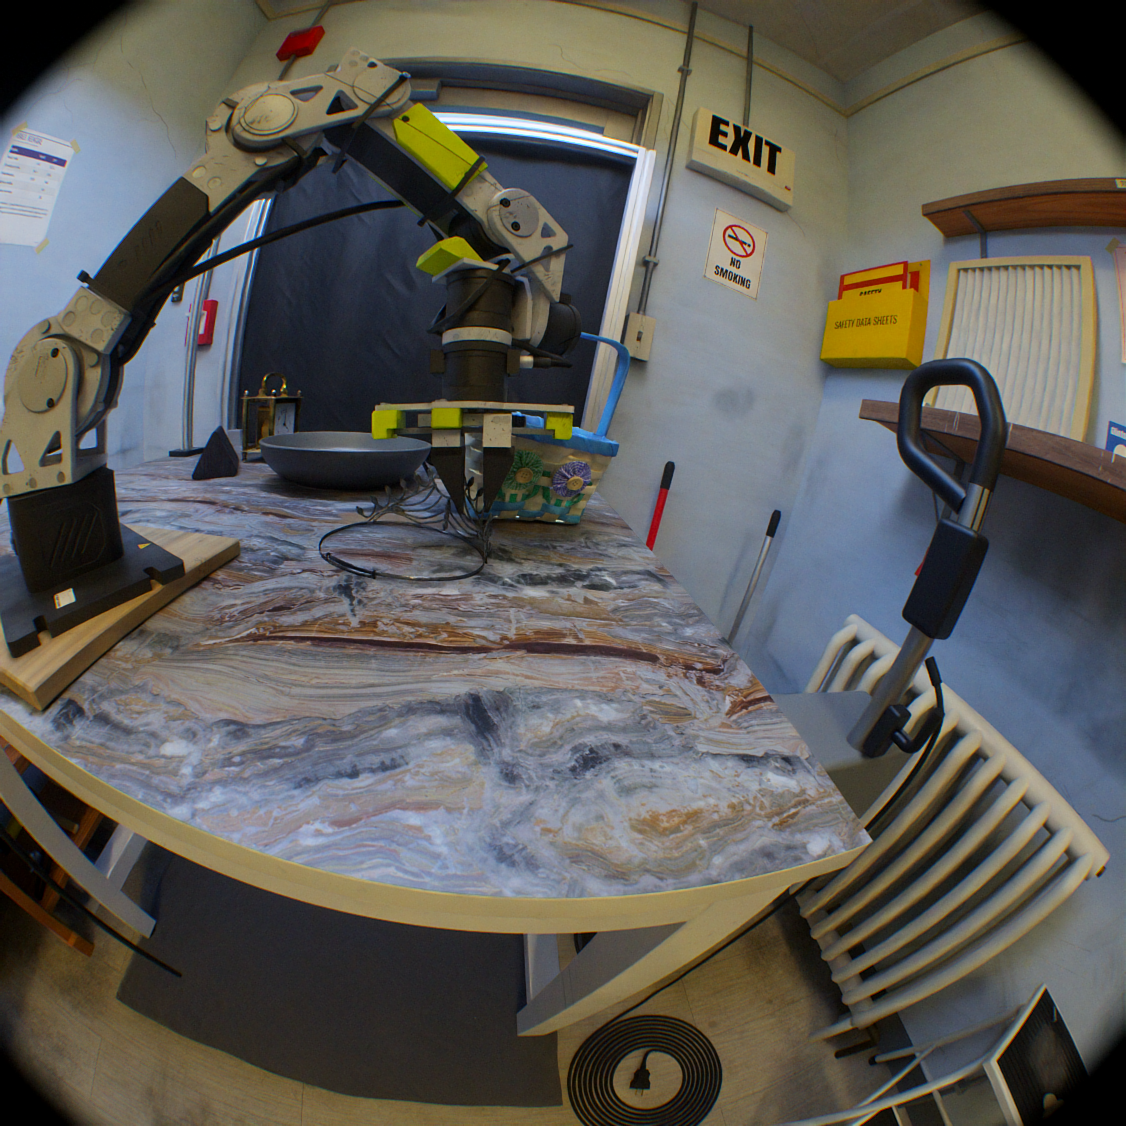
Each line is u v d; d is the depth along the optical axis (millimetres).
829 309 847
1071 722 276
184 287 628
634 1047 439
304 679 161
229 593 206
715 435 1034
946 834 429
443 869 100
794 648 1093
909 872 474
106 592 133
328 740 134
